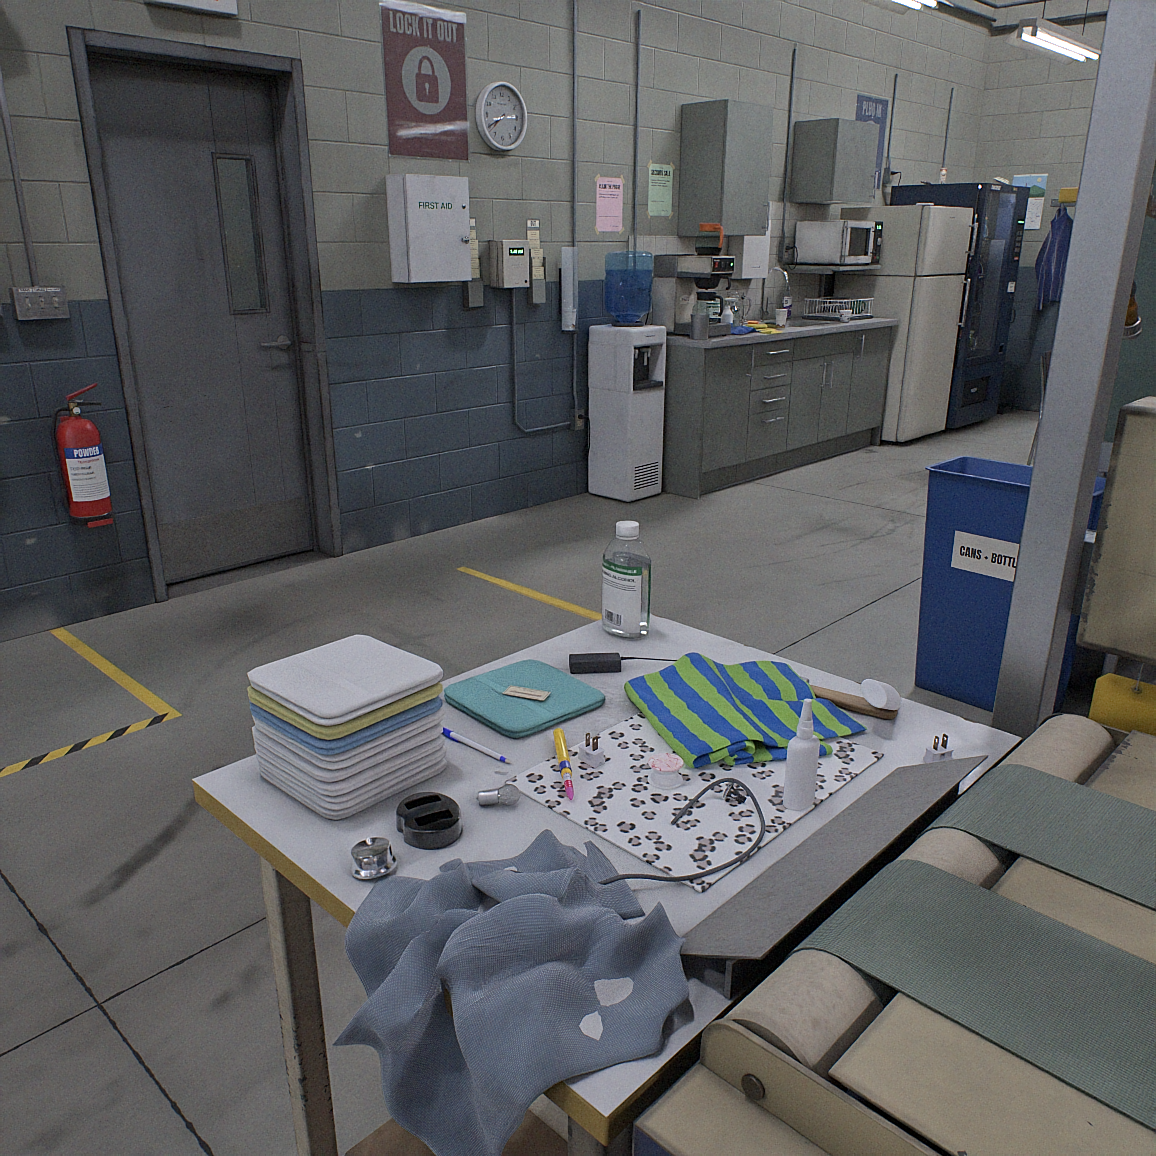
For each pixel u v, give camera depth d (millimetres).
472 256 4757
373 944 838
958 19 7636
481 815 1024
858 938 735
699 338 5375
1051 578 1229
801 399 6198
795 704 1213
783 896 845
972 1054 634
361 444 4572
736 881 920
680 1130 645
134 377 3741
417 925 825
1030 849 843
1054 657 1271
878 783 1076
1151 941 737
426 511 4949
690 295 5630
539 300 5107
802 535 4963
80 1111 1682
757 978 799
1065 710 3121
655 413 5507
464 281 4760
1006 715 1315
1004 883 803
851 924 752
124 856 2376
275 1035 1843
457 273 4552
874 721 1225
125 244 3761
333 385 4389
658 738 1176
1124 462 1020
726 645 1454
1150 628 1041
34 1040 1830
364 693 1013
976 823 880
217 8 3606
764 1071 654
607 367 5384
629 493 5512
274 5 3802
